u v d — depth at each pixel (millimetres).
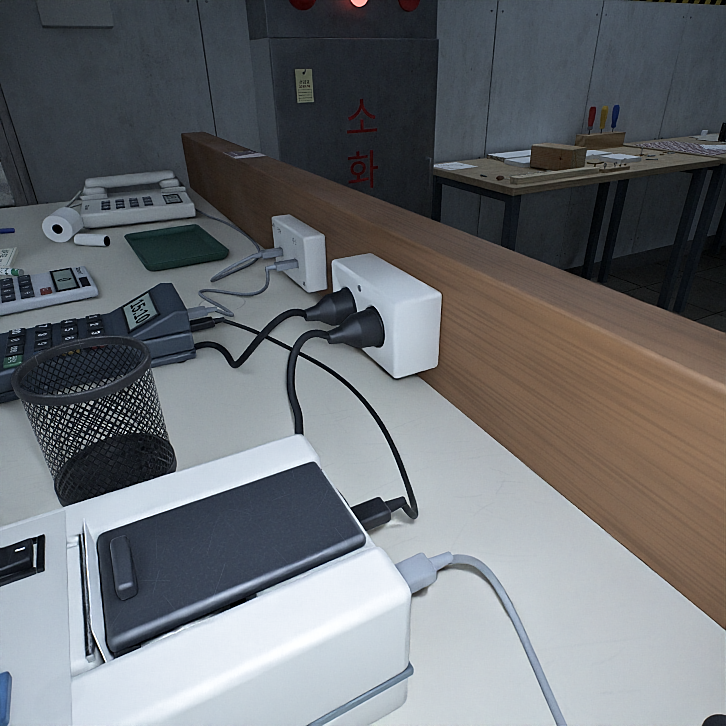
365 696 221
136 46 1694
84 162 1763
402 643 217
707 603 281
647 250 3389
